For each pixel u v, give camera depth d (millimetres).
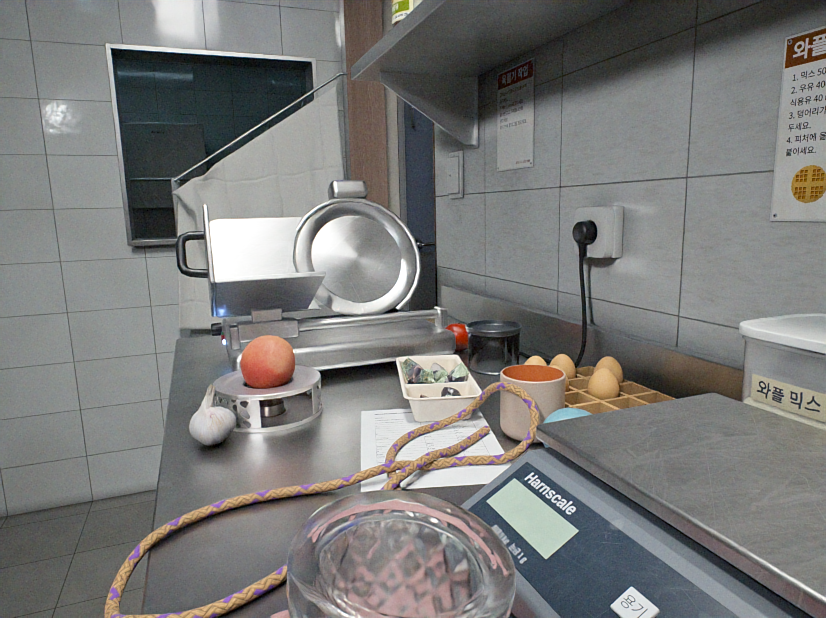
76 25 2085
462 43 1063
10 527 2174
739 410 514
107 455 2355
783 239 677
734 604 299
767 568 295
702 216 782
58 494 2312
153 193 4152
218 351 1194
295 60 2374
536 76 1117
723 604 301
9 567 1924
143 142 4077
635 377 875
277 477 619
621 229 926
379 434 728
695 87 775
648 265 883
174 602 423
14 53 2033
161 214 4748
